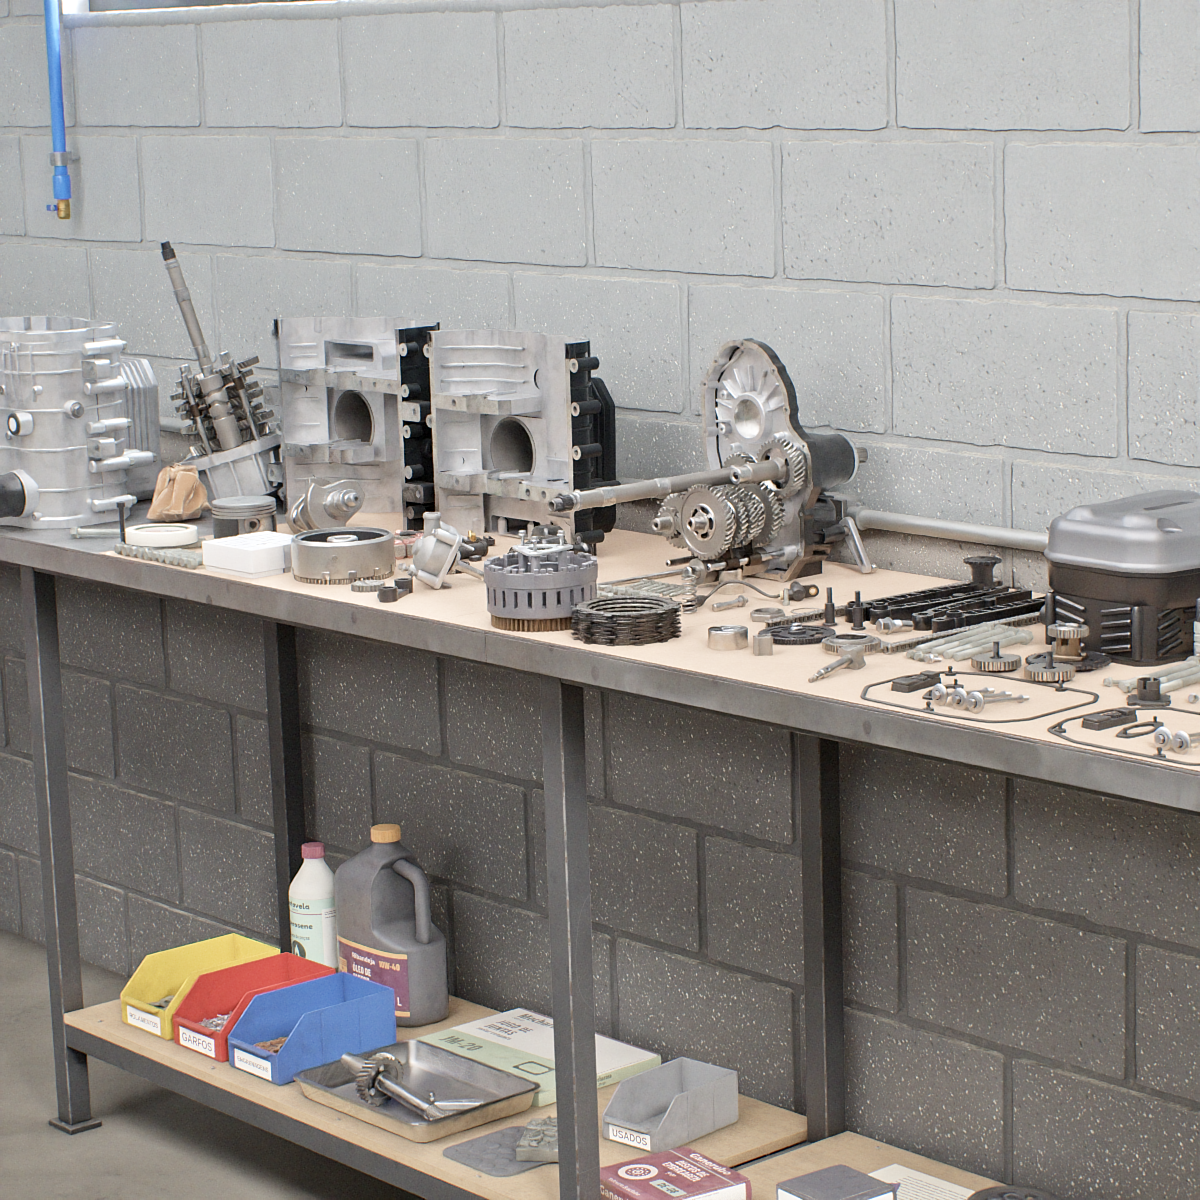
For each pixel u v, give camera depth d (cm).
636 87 437.8
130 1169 481.9
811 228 415.6
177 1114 506.0
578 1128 398.6
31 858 602.9
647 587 402.9
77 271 558.0
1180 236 368.8
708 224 430.8
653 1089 438.4
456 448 450.1
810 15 409.9
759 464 398.4
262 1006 470.0
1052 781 327.4
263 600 417.2
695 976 456.2
